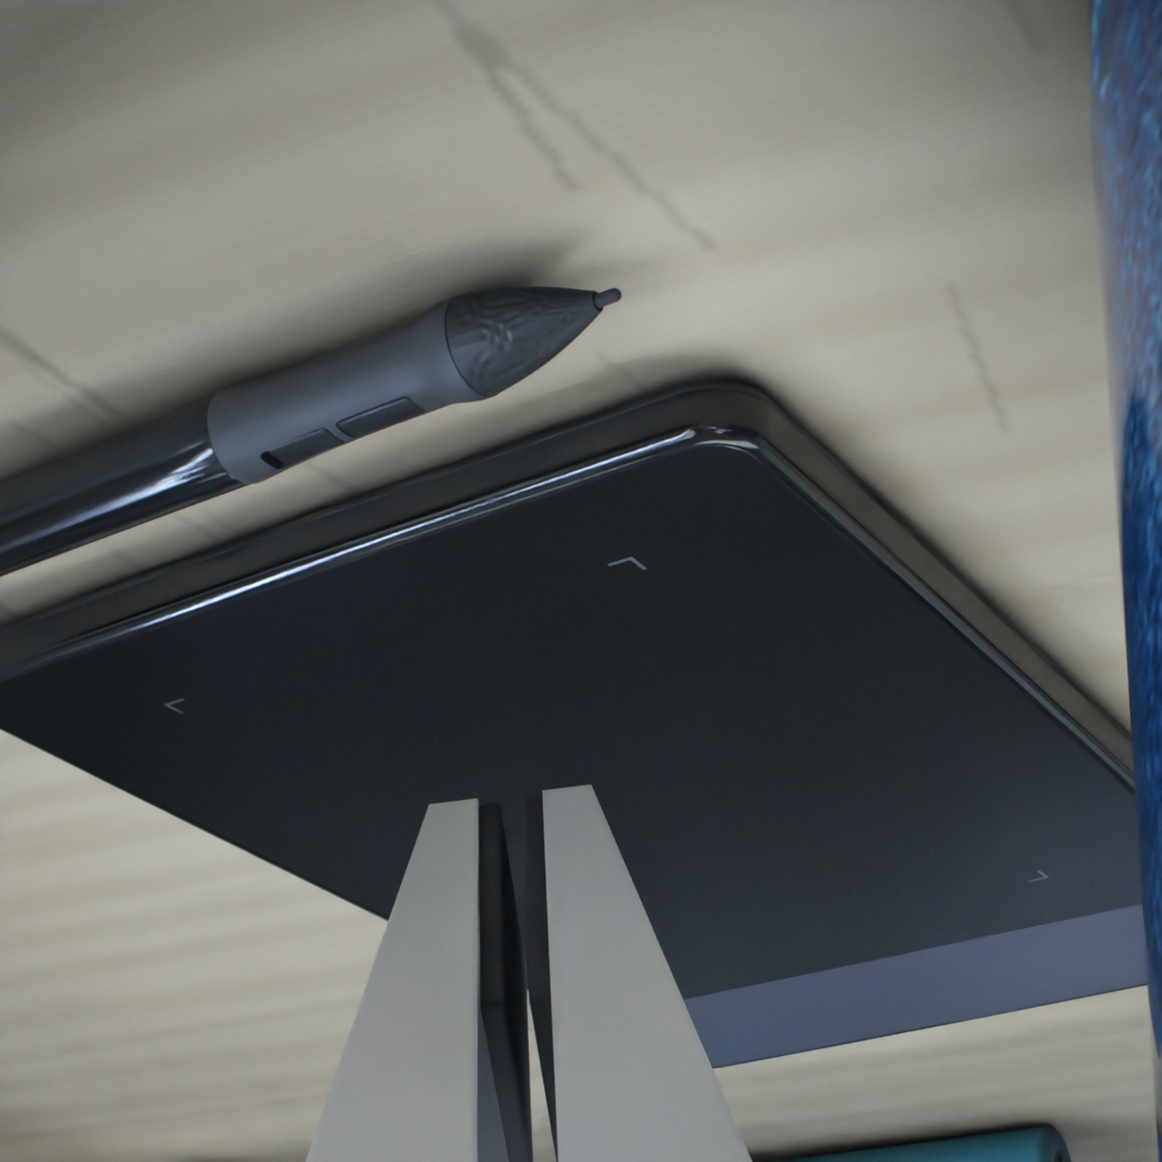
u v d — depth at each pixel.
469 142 0.206
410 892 0.218
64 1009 0.416
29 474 0.249
